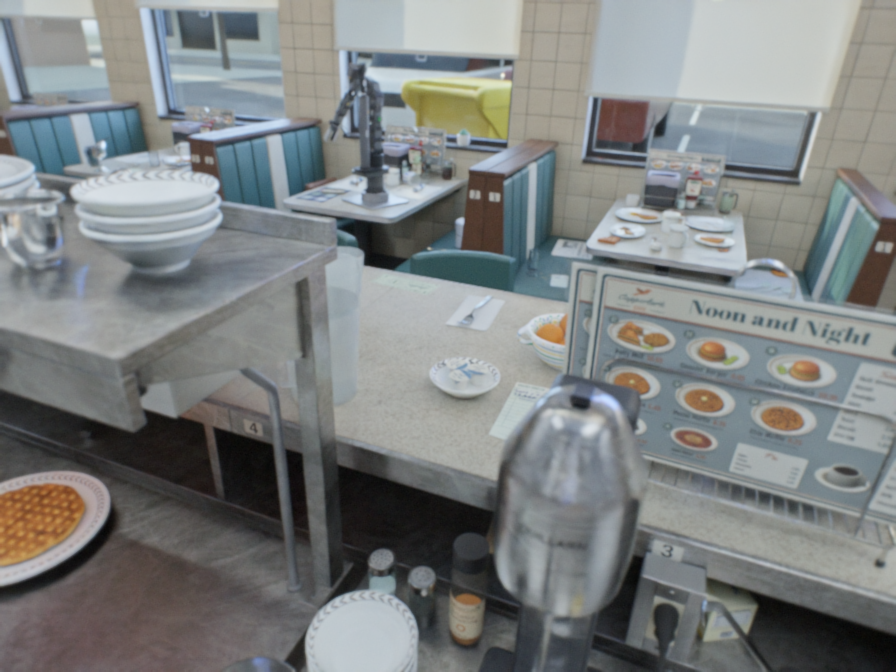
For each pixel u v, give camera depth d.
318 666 0.699
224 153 3.538
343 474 1.145
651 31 3.381
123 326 0.507
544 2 3.546
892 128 3.168
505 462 0.484
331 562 0.890
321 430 0.785
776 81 3.257
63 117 4.377
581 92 3.665
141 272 0.617
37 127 4.212
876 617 0.680
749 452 0.734
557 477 0.447
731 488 0.824
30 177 0.776
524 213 3.328
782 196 3.485
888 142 3.198
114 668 0.787
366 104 3.150
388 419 0.943
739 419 0.715
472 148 4.042
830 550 0.729
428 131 4.054
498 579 0.936
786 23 3.141
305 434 0.792
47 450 1.225
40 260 0.612
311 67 4.261
